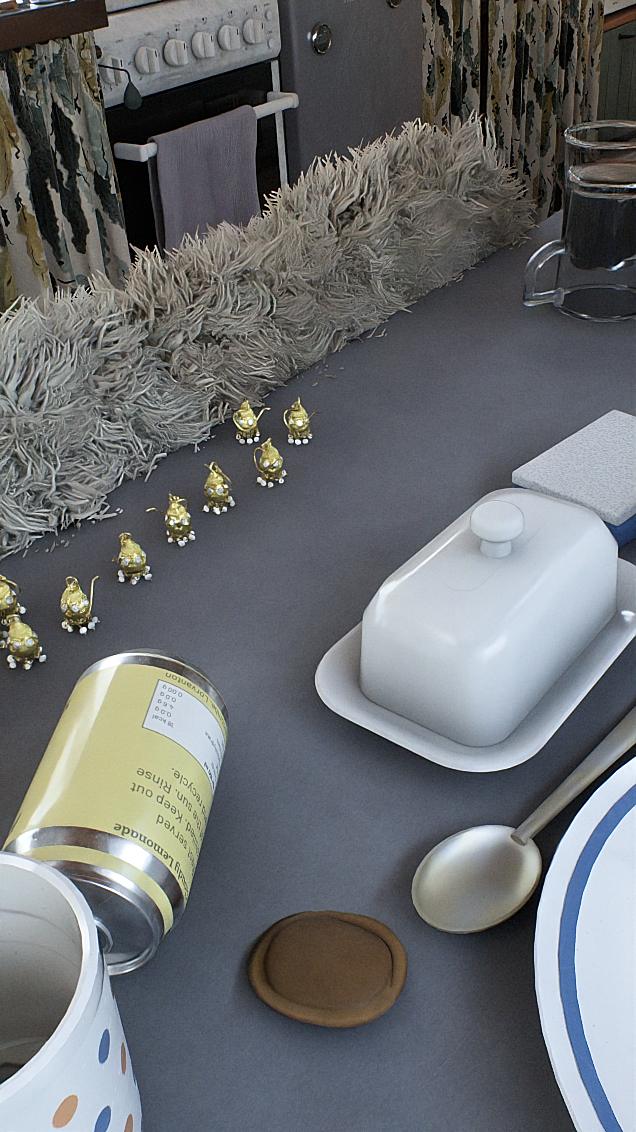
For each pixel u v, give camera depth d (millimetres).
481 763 418
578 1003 326
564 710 439
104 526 612
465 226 927
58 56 1520
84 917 276
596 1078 306
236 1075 336
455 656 421
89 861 334
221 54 1880
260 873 401
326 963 356
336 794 431
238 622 530
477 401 710
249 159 1923
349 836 413
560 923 349
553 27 2879
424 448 662
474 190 962
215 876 401
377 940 368
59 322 679
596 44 3127
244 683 491
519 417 688
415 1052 338
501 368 750
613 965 341
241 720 471
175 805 363
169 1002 359
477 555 457
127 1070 296
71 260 1686
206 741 395
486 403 707
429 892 382
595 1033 319
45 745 466
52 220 1601
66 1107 257
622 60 3403
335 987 348
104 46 1670
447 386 732
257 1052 342
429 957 366
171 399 691
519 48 2790
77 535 606
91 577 571
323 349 789
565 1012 322
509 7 2684
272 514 611
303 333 793
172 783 368
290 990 349
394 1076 332
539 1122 317
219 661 506
